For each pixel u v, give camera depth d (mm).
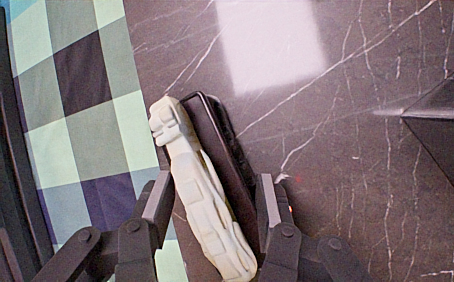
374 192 144
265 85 157
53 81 215
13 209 213
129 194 200
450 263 133
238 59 160
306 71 148
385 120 138
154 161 189
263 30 153
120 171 201
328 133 148
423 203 135
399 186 139
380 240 145
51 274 83
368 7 133
